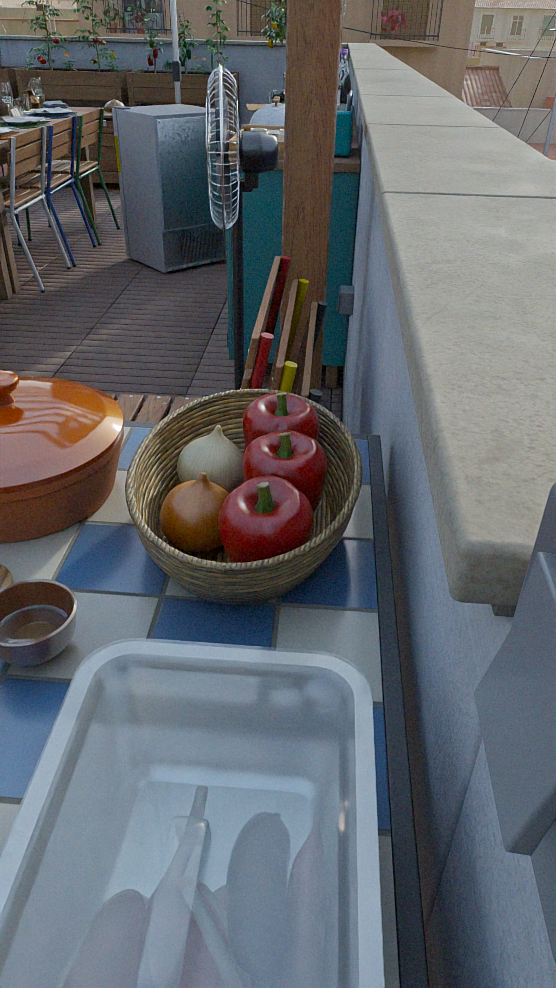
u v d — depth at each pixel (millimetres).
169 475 742
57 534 692
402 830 445
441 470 362
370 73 3161
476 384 438
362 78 2864
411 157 1182
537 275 633
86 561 658
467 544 305
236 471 709
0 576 611
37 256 4499
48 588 573
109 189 6295
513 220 811
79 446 668
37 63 8059
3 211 3678
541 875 157
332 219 2561
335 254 2630
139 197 4126
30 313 3633
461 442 377
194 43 7805
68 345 3296
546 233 762
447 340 498
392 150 1243
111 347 3284
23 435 657
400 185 975
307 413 723
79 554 667
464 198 909
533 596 159
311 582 639
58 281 4081
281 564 553
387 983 373
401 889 414
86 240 4843
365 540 693
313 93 1453
